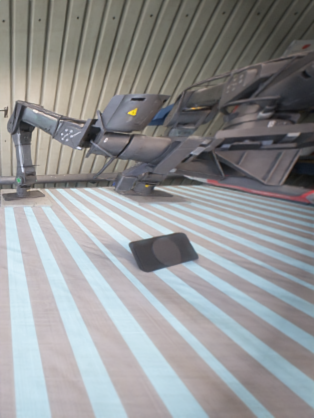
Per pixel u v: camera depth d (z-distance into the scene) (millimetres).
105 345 172
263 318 193
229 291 228
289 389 139
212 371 151
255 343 170
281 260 281
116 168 1380
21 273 270
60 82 1015
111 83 1022
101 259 296
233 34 903
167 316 199
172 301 216
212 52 951
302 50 947
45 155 1291
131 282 247
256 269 264
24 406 134
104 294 229
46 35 894
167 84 1034
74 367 157
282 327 184
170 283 243
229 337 176
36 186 1463
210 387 141
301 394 136
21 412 131
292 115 202
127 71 989
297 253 296
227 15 860
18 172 551
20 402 137
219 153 232
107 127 245
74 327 190
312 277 246
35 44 906
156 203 528
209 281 244
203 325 188
